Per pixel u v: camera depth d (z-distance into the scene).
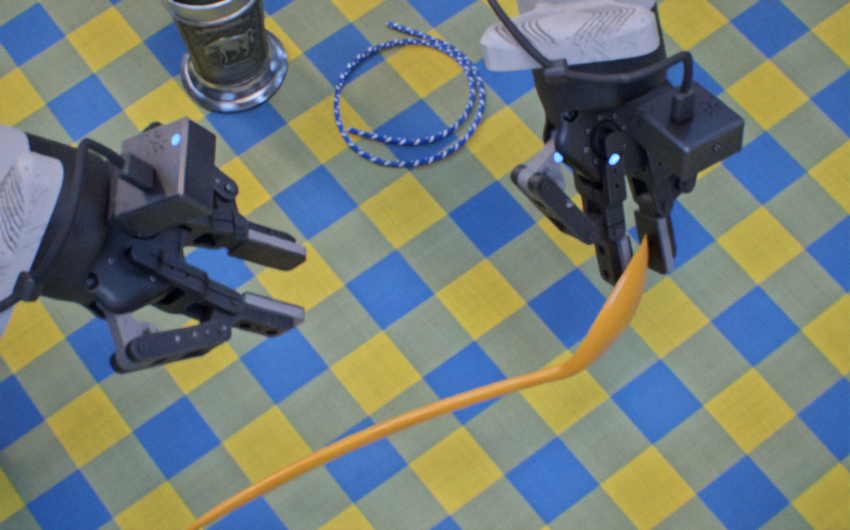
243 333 1.102
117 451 1.068
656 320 1.090
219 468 1.060
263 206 1.146
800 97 1.163
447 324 1.097
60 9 1.234
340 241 1.130
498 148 1.156
